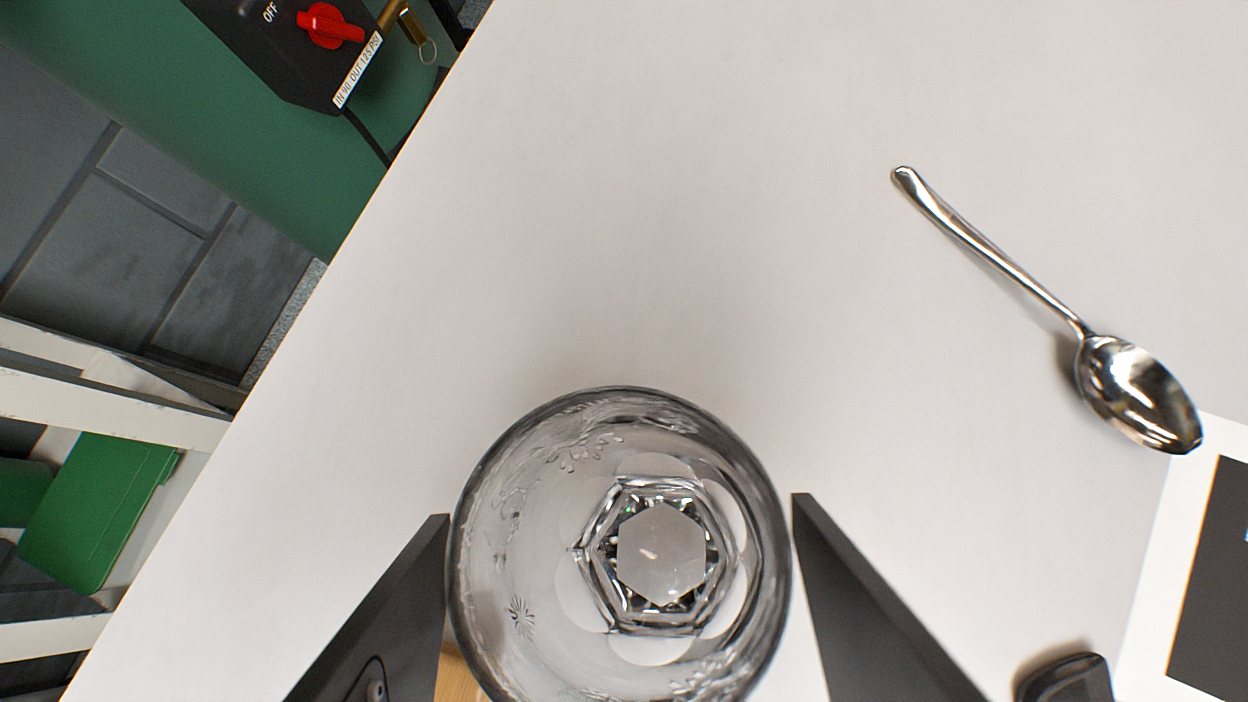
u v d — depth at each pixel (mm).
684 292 251
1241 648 186
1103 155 236
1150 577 195
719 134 269
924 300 233
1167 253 222
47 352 794
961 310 229
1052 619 196
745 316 243
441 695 196
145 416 614
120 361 834
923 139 251
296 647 238
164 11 427
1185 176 228
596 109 285
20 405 512
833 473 221
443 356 262
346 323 276
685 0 293
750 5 286
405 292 275
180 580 255
